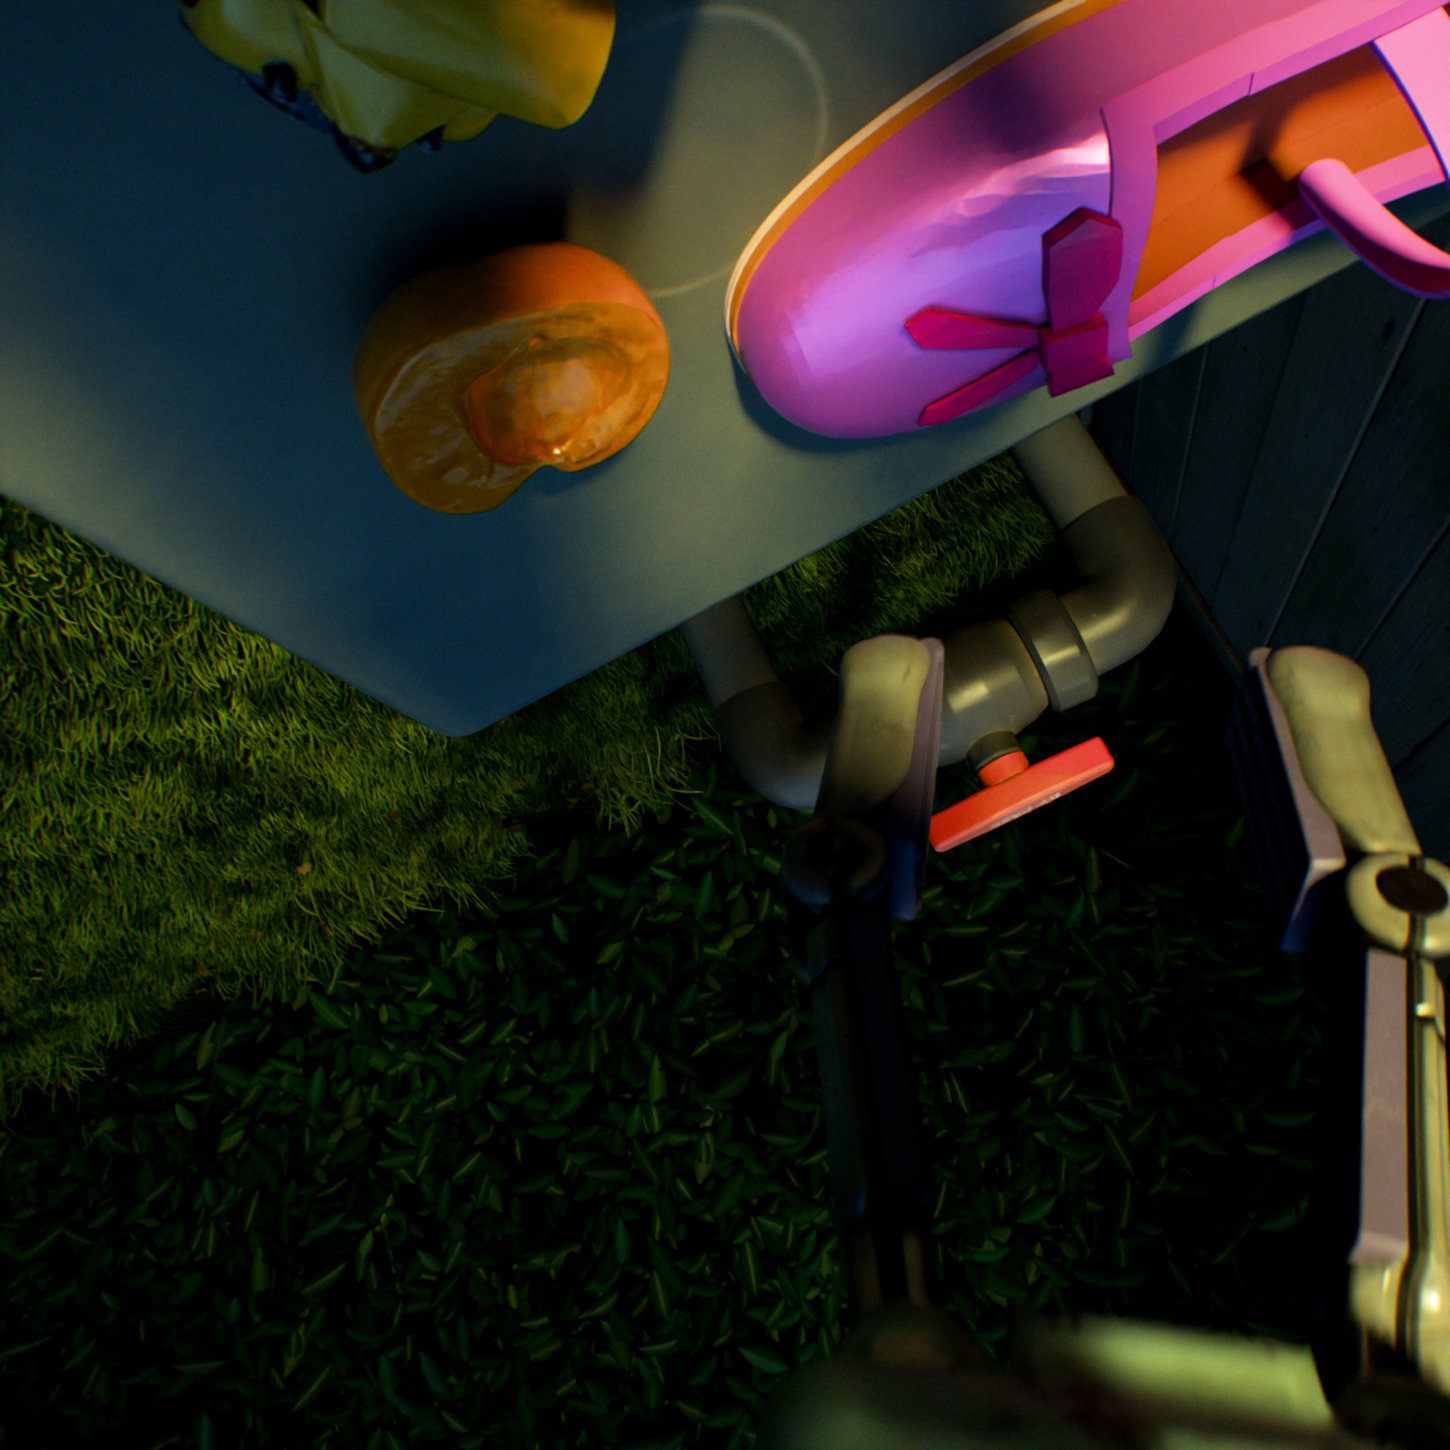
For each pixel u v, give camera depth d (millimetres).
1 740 1453
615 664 1941
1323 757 126
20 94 172
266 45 157
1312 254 345
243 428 240
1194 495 1578
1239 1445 73
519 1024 2617
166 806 1808
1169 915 2234
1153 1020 2271
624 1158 2440
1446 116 222
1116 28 226
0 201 183
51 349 207
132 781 1707
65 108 175
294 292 216
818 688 2447
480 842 2349
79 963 2156
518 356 231
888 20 216
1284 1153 2080
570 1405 2298
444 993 2580
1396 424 1008
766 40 209
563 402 244
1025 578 2374
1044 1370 79
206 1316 2554
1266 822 131
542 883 2626
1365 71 263
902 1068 104
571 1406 2297
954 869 2392
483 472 239
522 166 212
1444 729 1197
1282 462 1260
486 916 2691
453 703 375
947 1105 2241
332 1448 2397
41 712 1466
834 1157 102
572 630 364
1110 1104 2171
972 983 2289
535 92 151
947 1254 2258
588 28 150
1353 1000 107
